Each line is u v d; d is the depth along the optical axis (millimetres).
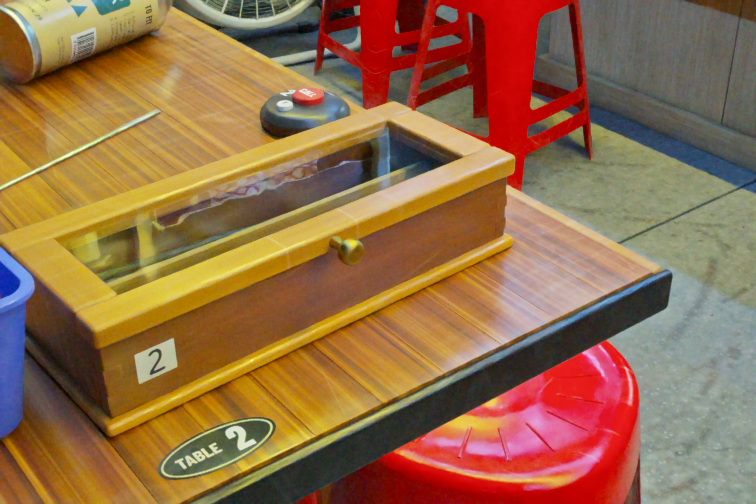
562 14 2748
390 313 617
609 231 2173
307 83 923
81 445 521
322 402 548
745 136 2396
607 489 931
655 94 2582
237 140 823
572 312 619
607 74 2689
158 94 904
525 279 647
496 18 2147
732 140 2414
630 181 2363
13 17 887
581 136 2569
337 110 831
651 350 1821
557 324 607
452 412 574
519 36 2157
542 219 711
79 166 786
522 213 718
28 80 914
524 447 935
